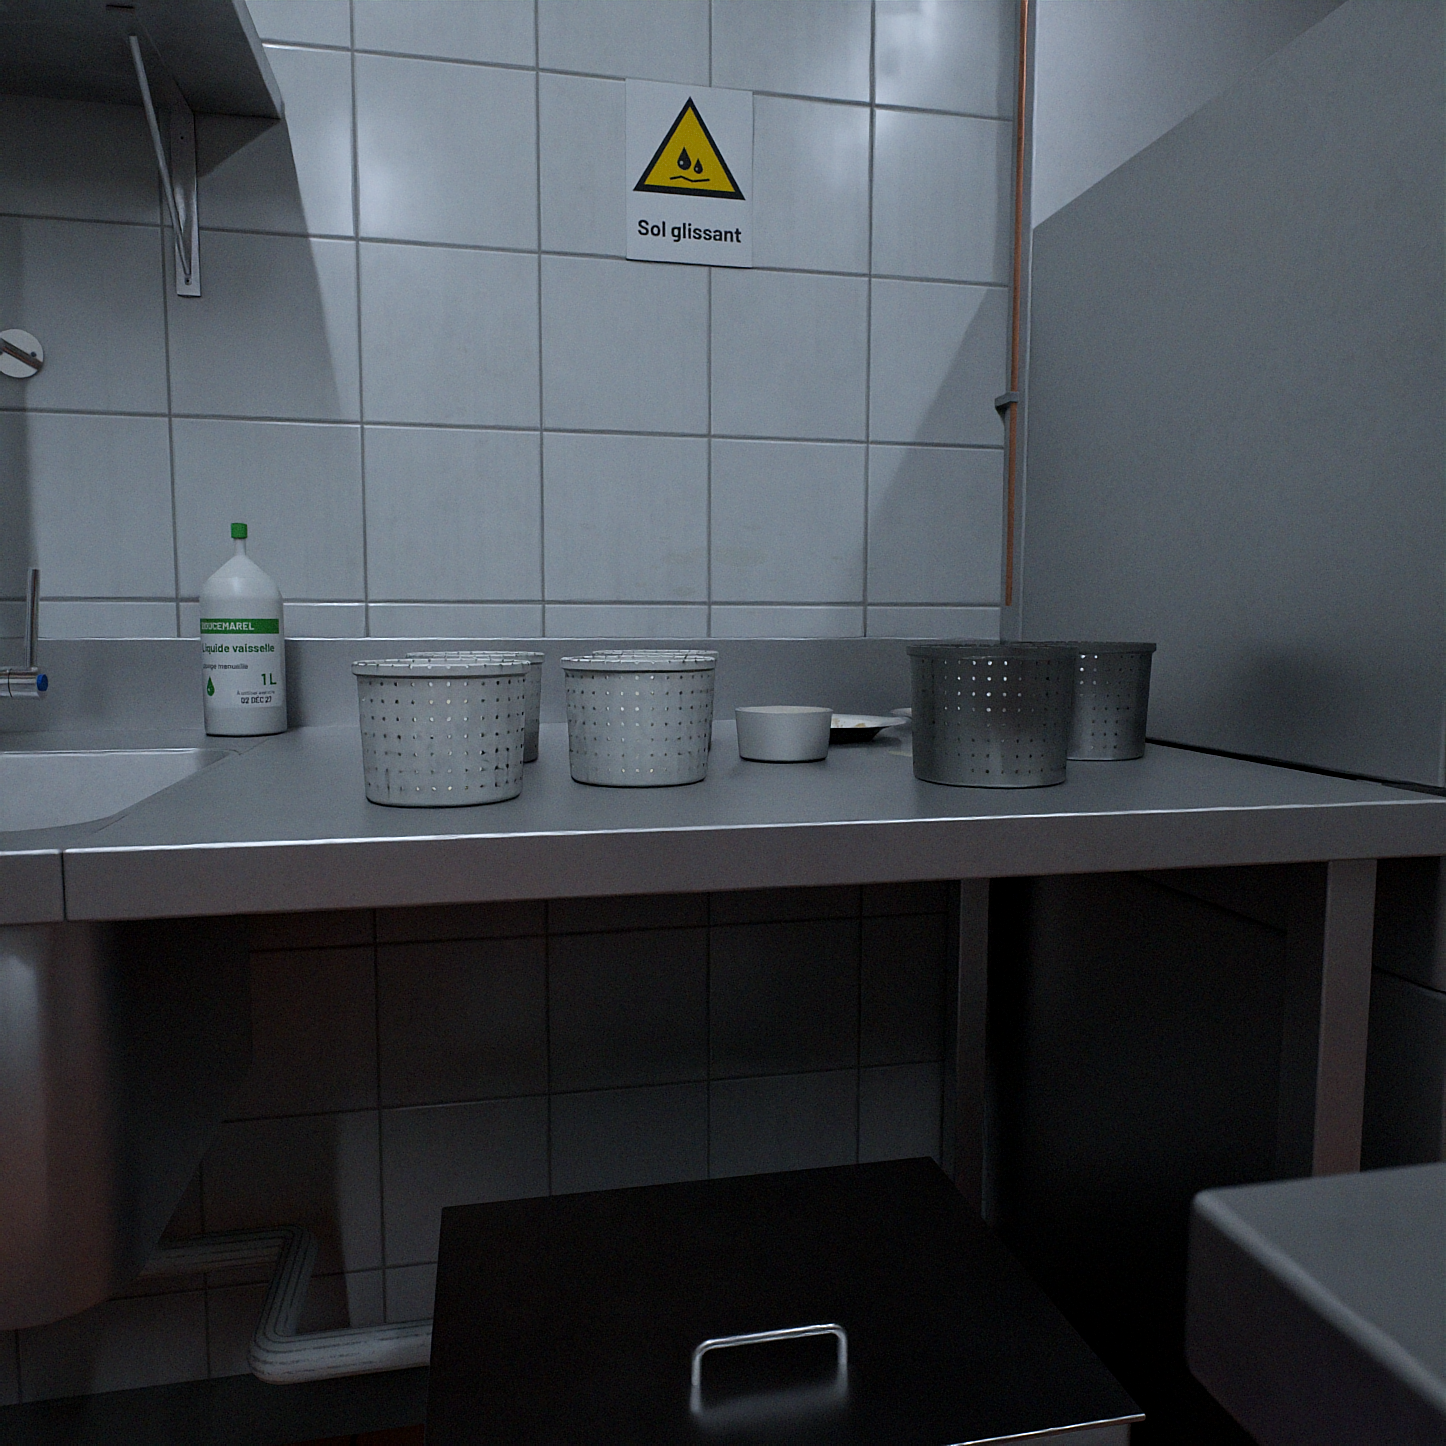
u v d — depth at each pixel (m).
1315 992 0.776
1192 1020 1.033
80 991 0.635
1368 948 0.773
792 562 1.350
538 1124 1.345
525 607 1.288
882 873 0.659
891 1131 1.445
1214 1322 0.219
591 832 0.621
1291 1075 0.800
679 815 0.667
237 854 0.582
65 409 1.170
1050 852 0.681
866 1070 1.430
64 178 1.151
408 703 0.680
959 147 1.349
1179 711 1.045
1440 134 0.751
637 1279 0.989
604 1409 0.825
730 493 1.327
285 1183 1.288
